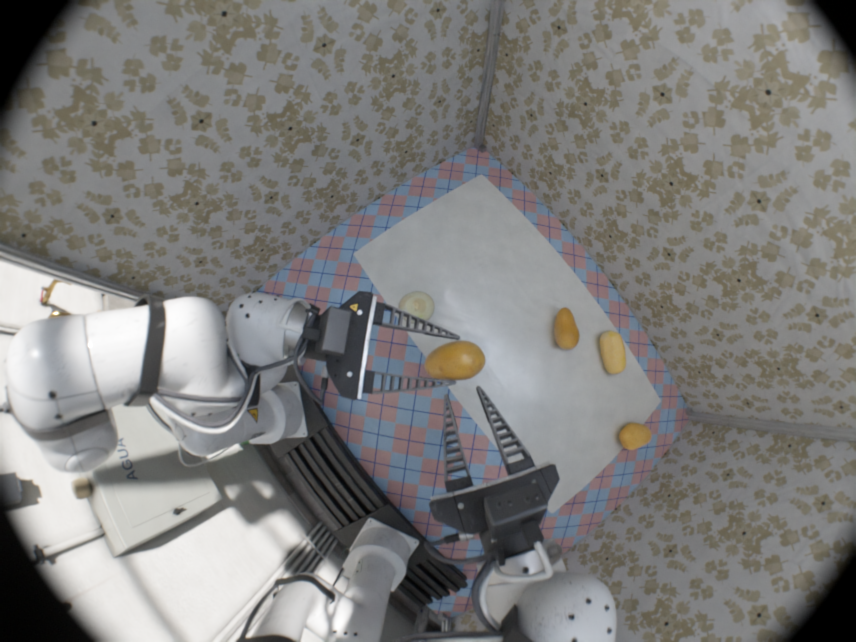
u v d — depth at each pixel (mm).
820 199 93
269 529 837
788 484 144
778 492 152
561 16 235
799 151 94
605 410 531
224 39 146
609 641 57
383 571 315
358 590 253
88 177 123
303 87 281
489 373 559
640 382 542
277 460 1252
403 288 604
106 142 120
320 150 413
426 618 771
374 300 326
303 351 251
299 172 423
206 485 610
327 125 374
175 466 537
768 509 149
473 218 644
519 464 230
